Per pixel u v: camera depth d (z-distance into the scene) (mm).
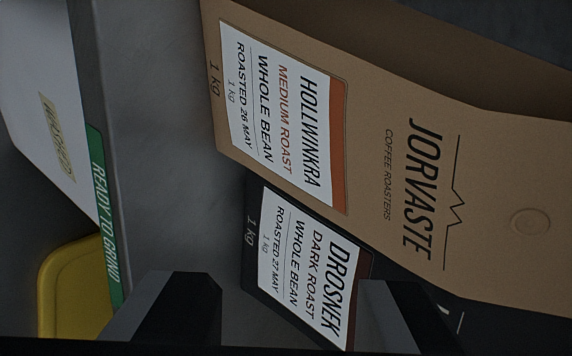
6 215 1021
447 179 473
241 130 601
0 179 993
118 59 549
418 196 495
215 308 95
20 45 785
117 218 615
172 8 562
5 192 1005
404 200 506
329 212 573
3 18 790
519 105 469
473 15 313
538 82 478
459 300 563
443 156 467
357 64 485
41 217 1060
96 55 539
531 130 435
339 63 495
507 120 437
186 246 676
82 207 887
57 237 1093
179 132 616
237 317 769
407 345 78
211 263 708
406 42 496
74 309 1158
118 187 597
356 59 484
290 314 707
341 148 525
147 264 653
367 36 505
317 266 652
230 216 699
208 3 565
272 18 524
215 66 592
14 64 827
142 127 589
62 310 1143
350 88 495
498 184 459
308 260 658
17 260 1062
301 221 650
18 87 853
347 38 505
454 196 477
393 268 595
